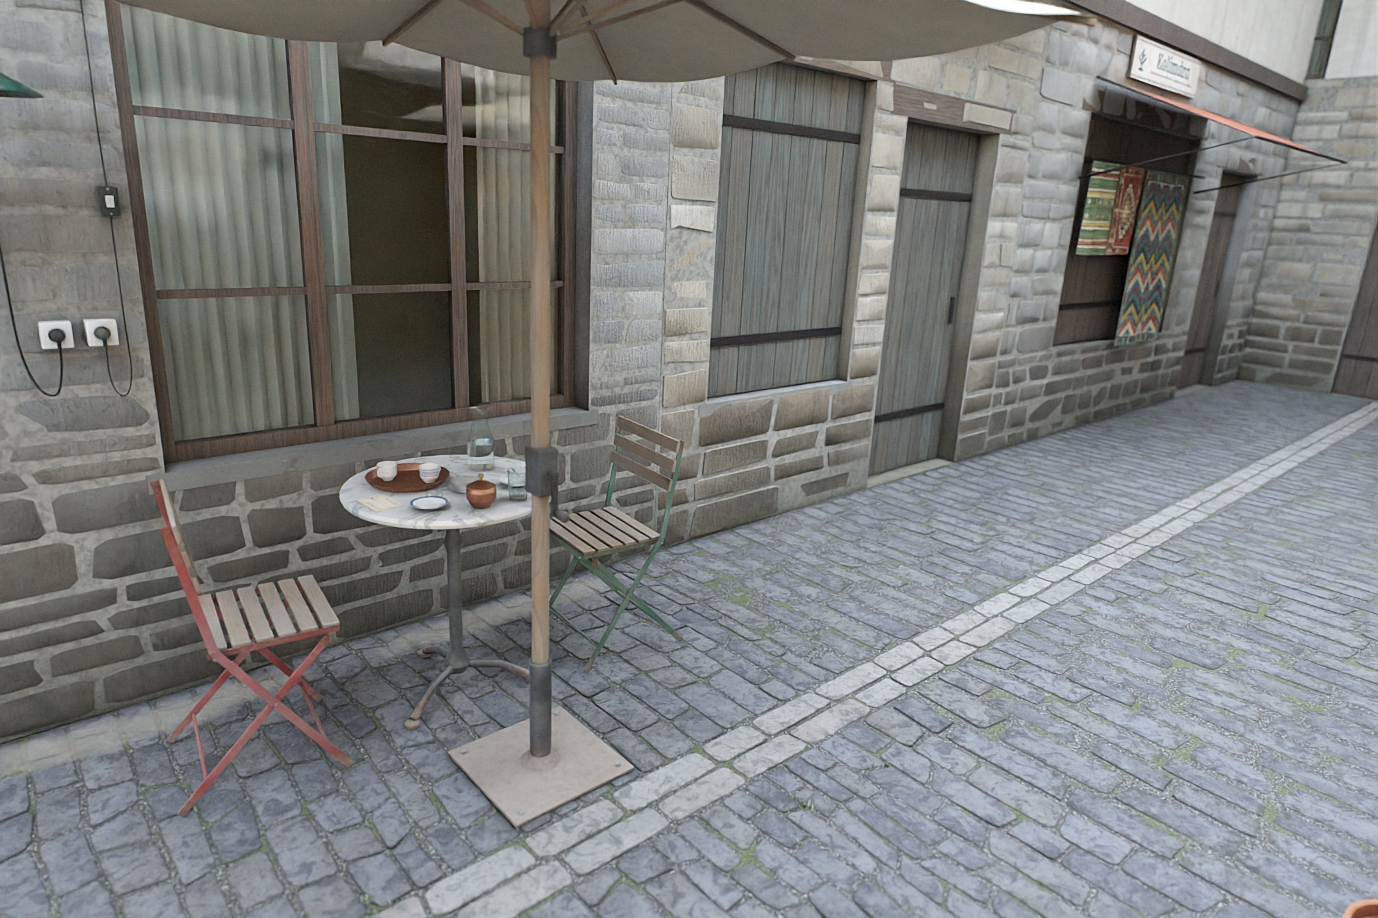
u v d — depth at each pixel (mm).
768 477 4530
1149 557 4320
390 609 3229
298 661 2994
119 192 2361
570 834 2238
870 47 2205
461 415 3356
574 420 3591
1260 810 2459
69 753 2461
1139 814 2425
